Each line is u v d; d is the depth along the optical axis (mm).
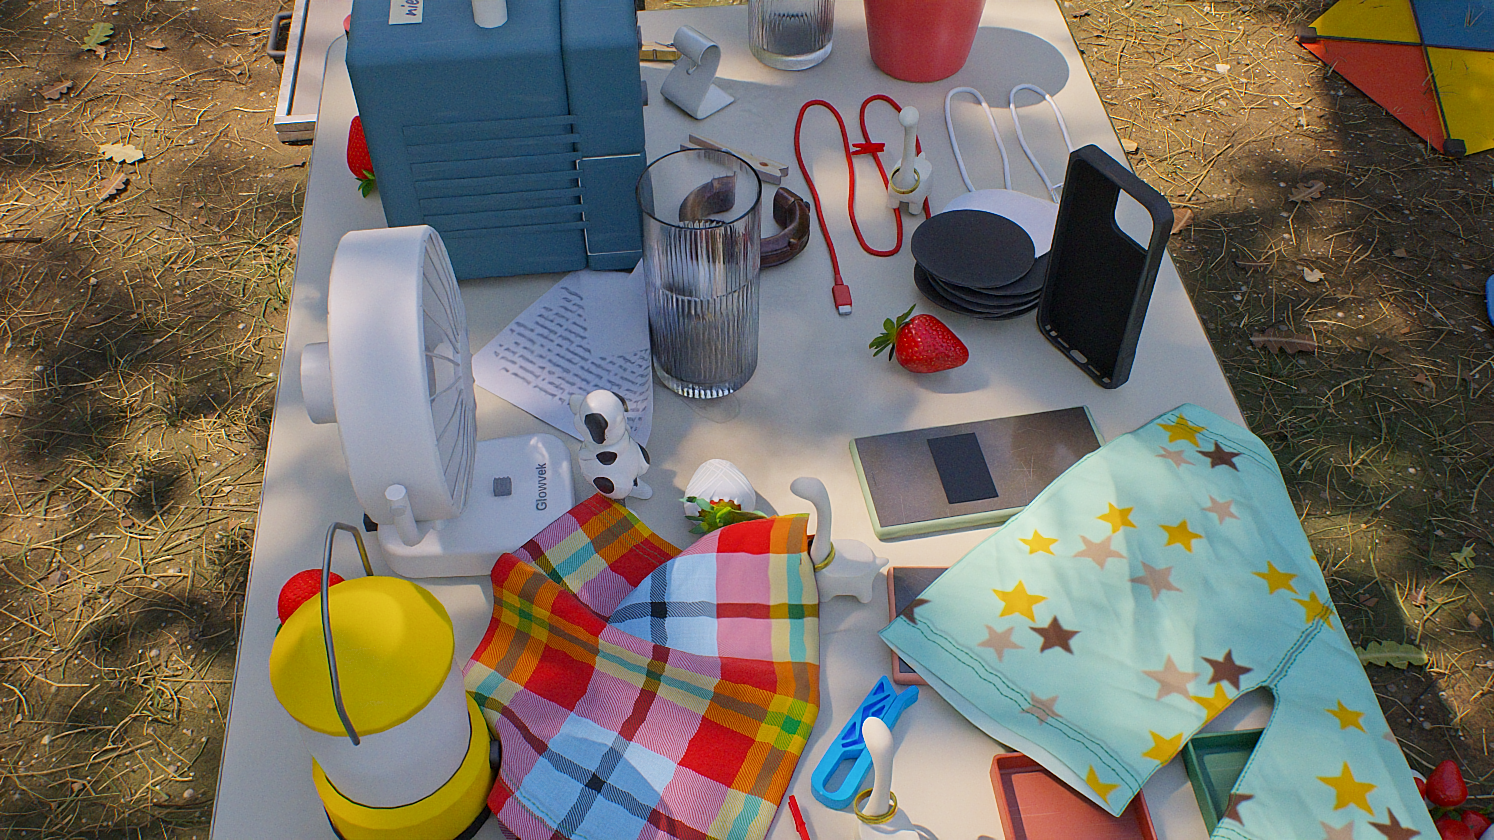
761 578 777
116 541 1700
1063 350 919
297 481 857
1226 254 2023
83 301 1965
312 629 611
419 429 671
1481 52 2323
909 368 893
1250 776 707
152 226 2073
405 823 662
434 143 868
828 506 745
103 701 1558
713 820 707
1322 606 785
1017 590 786
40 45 2371
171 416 1828
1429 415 1823
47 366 1886
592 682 752
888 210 1018
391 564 804
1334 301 1960
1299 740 719
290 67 2263
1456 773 1389
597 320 942
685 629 766
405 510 681
